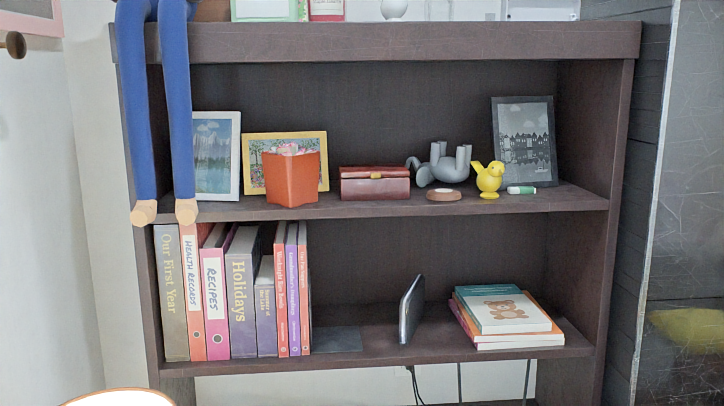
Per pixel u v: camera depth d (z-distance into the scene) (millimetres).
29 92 1105
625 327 1166
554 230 1406
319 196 1200
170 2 939
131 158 986
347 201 1153
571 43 1047
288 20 1045
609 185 1140
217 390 1486
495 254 1453
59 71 1241
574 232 1299
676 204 1063
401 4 1066
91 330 1375
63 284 1229
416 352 1203
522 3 1129
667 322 1119
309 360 1174
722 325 1131
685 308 1115
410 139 1367
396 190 1158
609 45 1054
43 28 1123
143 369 1455
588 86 1214
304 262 1150
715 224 1079
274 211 1089
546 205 1133
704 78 1012
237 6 1052
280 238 1178
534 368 1550
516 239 1449
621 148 1114
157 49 989
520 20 1136
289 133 1225
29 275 1084
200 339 1165
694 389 1160
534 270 1473
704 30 992
